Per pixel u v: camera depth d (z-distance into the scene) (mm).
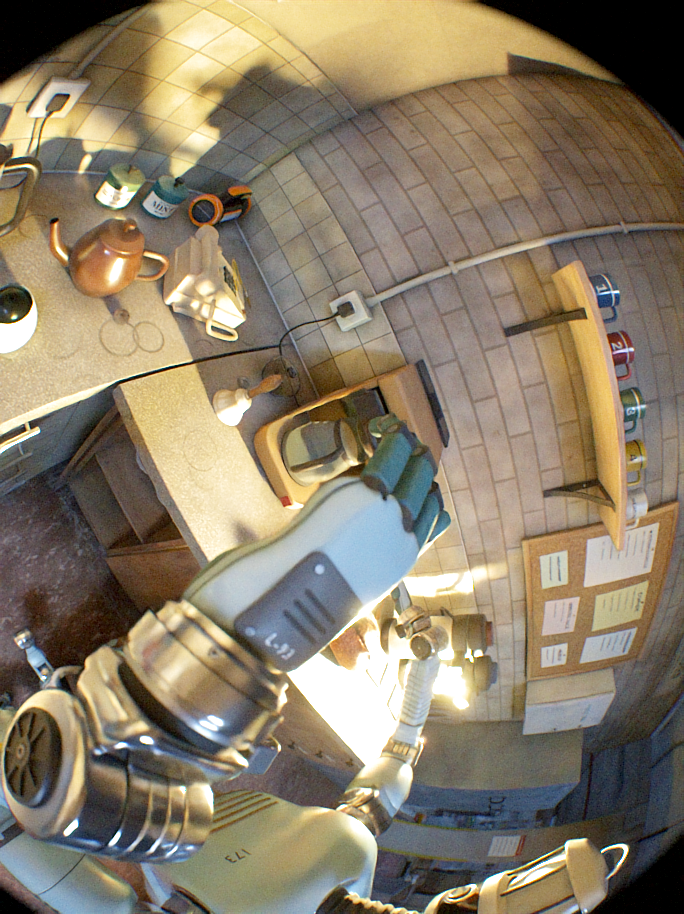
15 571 783
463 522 952
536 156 348
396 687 1014
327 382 946
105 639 1020
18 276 278
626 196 256
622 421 451
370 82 323
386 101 411
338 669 778
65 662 844
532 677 1058
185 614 92
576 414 652
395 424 146
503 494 852
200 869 149
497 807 1084
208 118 361
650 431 535
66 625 901
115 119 229
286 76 273
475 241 580
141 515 820
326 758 1024
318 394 977
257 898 116
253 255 840
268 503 703
